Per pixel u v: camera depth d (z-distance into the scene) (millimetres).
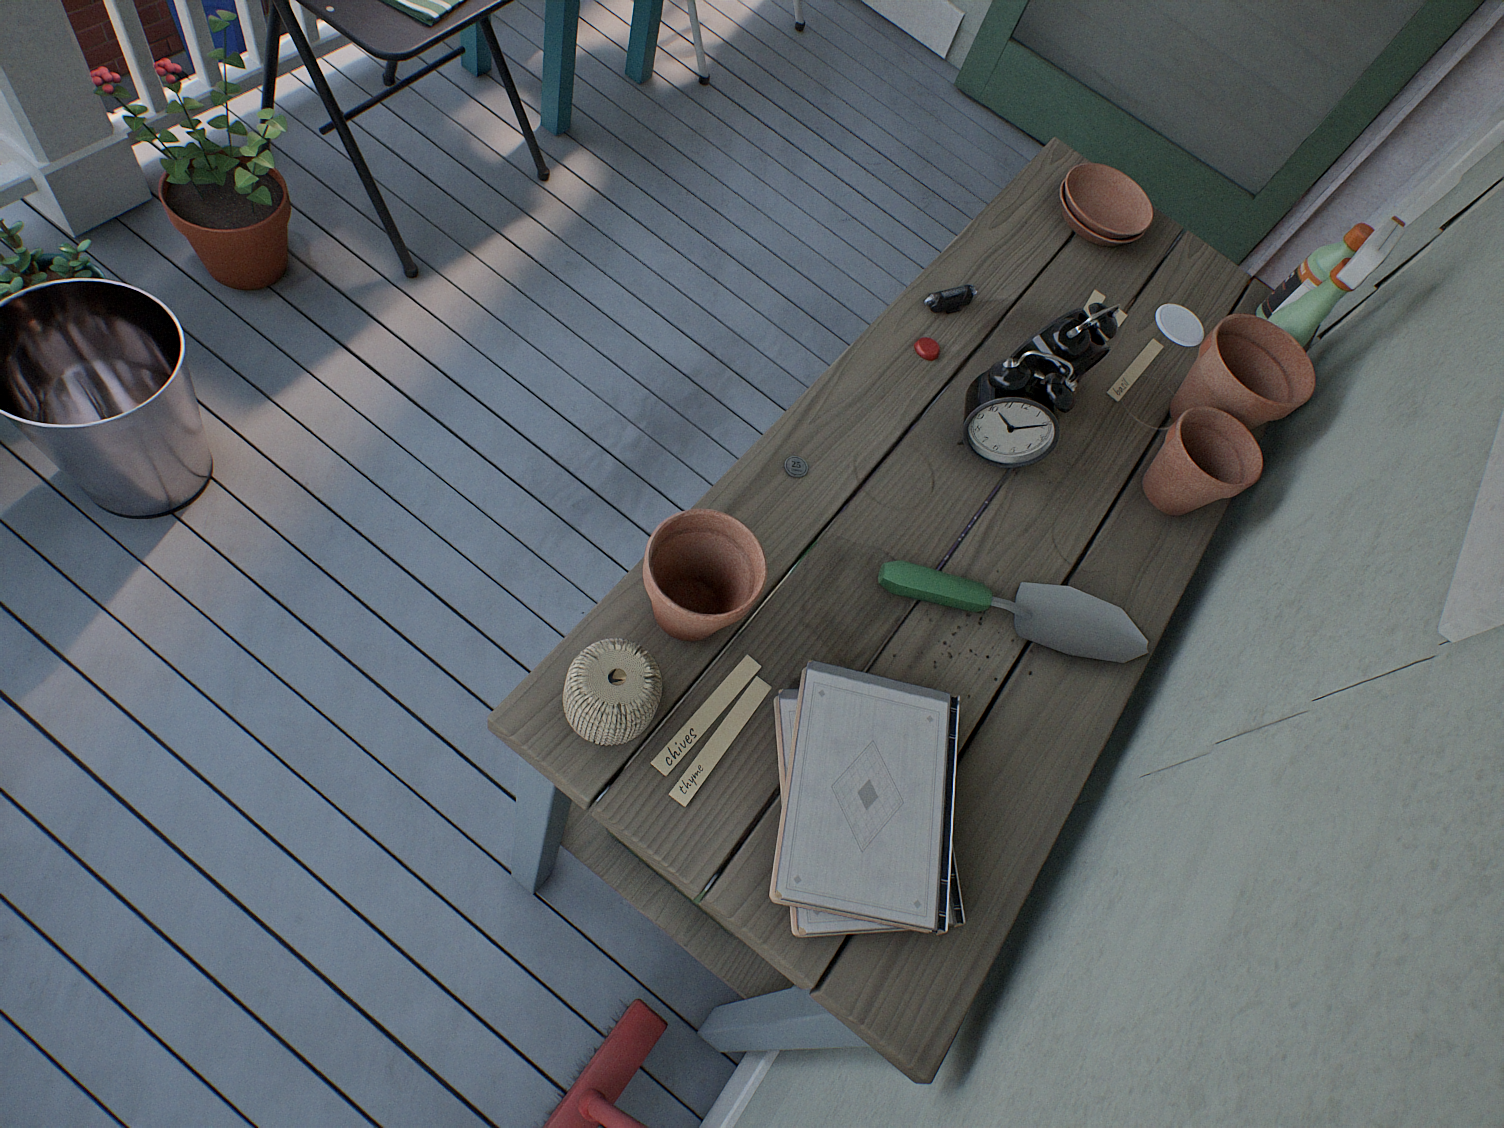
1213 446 1038
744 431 1948
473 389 1828
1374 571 715
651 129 2289
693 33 2330
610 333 1975
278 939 1340
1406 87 2143
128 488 1457
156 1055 1242
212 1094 1238
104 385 1531
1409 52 2071
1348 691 633
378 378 1786
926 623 906
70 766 1367
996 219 1209
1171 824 736
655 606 791
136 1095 1218
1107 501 1037
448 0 1623
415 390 1794
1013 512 996
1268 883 563
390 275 1899
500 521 1715
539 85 2259
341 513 1645
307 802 1424
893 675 871
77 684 1418
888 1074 900
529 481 1768
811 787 760
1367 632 664
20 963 1249
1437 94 2134
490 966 1387
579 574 1708
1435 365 905
